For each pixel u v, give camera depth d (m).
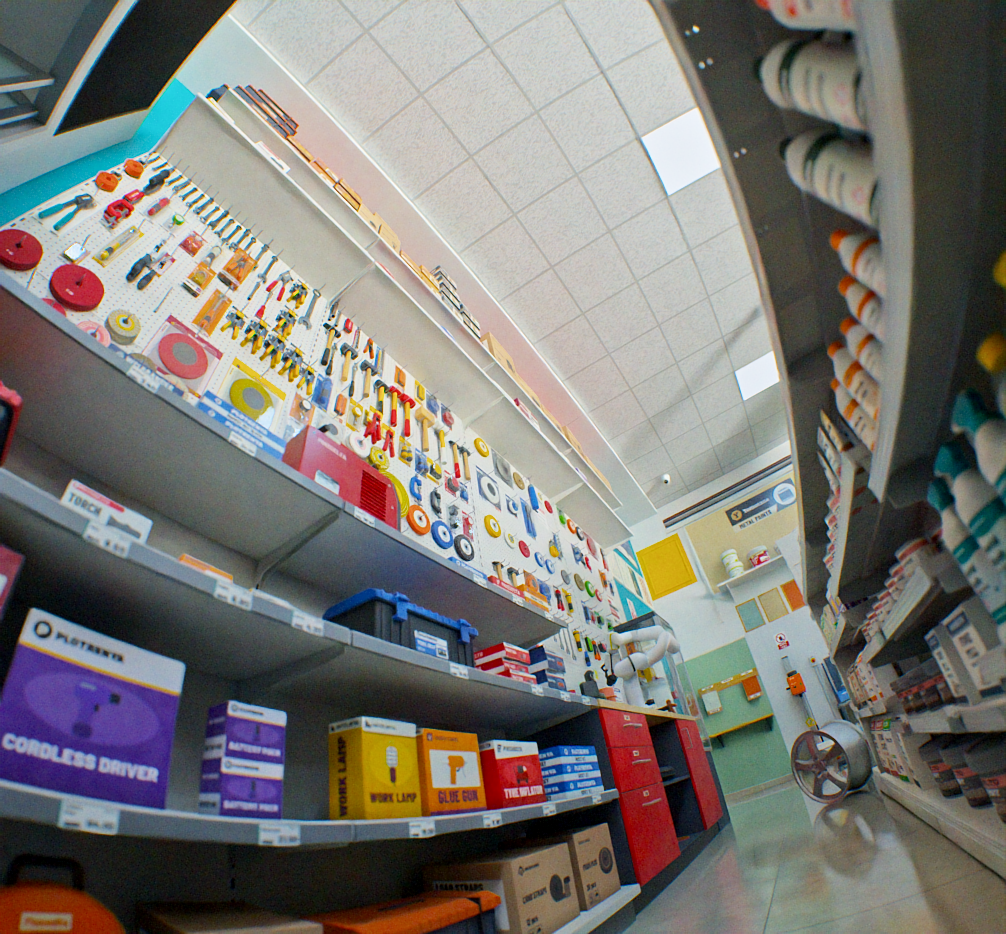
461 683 1.173
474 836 1.364
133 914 0.502
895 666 1.261
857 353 0.544
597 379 4.815
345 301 2.386
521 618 1.816
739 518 6.033
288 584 1.326
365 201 3.040
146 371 0.802
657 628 2.548
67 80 0.774
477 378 2.942
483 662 1.451
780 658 4.806
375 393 2.360
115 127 1.285
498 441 3.408
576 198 3.309
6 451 0.584
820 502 1.391
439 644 1.225
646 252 3.738
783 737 4.309
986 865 0.514
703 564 6.042
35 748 0.362
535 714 1.657
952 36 0.175
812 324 0.810
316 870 0.872
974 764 0.545
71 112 0.922
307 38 2.114
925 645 1.104
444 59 2.390
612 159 3.075
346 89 2.441
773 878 1.132
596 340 4.426
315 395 1.897
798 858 1.244
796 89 0.319
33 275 0.887
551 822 1.549
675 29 0.387
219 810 0.531
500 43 2.344
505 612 1.747
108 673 0.501
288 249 2.092
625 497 6.419
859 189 0.343
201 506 1.049
